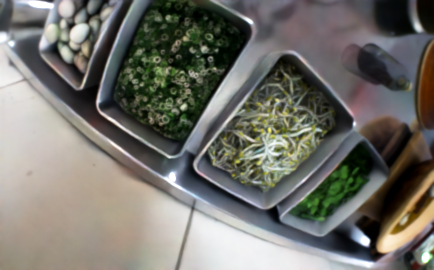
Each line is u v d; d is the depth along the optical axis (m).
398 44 0.140
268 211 0.226
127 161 0.163
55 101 0.143
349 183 0.205
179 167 0.195
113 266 0.090
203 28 0.137
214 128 0.183
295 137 0.174
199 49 0.141
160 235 0.139
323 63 0.172
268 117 0.171
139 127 0.181
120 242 0.110
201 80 0.158
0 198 0.055
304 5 0.148
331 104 0.178
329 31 0.155
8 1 0.071
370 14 0.135
